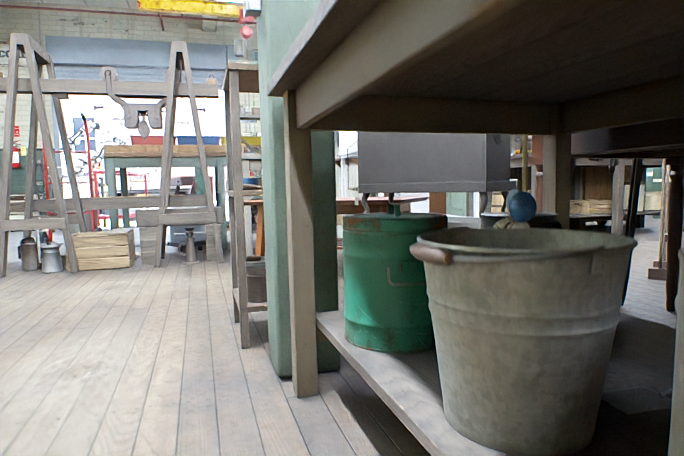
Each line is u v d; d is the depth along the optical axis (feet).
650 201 15.871
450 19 1.382
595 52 2.659
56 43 21.945
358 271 2.999
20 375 4.327
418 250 1.904
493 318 1.704
